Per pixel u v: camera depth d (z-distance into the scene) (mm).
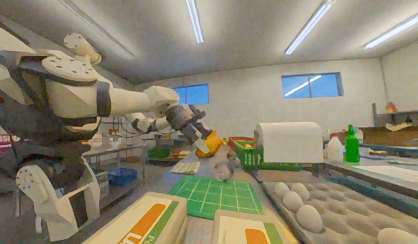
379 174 432
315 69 2798
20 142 266
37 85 151
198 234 194
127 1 1441
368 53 2292
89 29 1818
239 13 1680
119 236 124
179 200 206
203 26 1937
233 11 1650
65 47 2156
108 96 207
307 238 148
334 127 2622
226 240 122
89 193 383
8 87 129
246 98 3246
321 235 151
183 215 192
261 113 3121
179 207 186
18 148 280
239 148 667
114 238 121
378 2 1314
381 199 577
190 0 1445
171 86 3904
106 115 224
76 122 202
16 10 1350
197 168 556
